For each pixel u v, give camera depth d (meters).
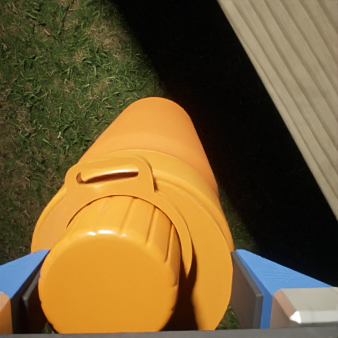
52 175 1.406
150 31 1.093
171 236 0.091
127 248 0.075
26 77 1.314
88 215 0.085
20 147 1.438
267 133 1.070
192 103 1.122
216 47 1.039
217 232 0.105
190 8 1.029
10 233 1.635
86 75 1.222
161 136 0.147
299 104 0.324
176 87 1.100
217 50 1.041
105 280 0.076
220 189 1.186
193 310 0.110
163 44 1.092
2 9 1.254
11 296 0.075
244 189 1.155
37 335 0.054
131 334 0.056
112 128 0.175
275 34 0.311
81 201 0.096
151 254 0.075
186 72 1.096
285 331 0.058
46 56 1.254
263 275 0.091
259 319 0.086
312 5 0.294
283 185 1.105
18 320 0.079
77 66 1.223
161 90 1.144
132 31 1.113
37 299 0.087
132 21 1.102
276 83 0.325
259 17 0.311
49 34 1.211
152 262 0.075
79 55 1.206
